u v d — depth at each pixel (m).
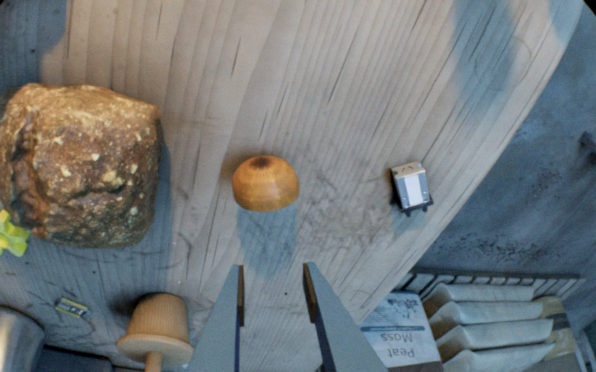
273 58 0.260
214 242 0.397
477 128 0.315
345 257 0.433
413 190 0.339
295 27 0.244
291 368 0.686
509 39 0.253
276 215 0.374
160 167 0.321
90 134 0.222
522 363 1.635
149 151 0.257
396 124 0.308
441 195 0.373
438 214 0.393
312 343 0.602
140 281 0.441
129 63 0.250
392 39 0.254
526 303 1.915
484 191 1.571
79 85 0.249
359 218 0.387
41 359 0.548
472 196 1.588
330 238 0.406
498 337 1.649
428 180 0.356
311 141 0.315
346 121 0.303
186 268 0.427
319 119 0.300
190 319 0.516
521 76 0.278
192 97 0.276
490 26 0.246
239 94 0.278
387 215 0.387
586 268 2.260
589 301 2.774
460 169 0.349
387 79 0.278
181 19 0.232
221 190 0.346
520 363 1.628
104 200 0.244
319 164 0.333
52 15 0.212
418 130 0.314
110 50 0.241
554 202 1.675
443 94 0.289
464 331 1.637
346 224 0.392
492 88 0.286
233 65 0.261
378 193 0.364
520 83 0.283
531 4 0.229
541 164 1.481
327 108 0.293
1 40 0.215
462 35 0.252
